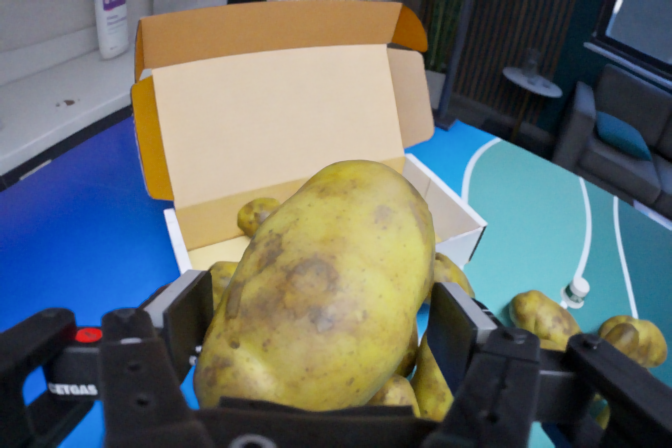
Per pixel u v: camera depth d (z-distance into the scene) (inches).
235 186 16.31
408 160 20.14
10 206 17.28
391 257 4.30
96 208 18.19
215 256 16.84
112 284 14.92
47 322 2.57
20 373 2.00
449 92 27.64
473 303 4.03
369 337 3.93
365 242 4.29
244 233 18.07
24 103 25.45
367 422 2.08
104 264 15.62
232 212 16.89
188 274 4.34
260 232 4.73
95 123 25.83
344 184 4.67
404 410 2.26
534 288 17.70
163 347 2.25
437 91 105.23
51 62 31.75
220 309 4.33
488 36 103.69
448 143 27.22
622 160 72.29
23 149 20.60
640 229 22.93
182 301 3.66
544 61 98.32
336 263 4.12
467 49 109.84
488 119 115.52
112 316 2.94
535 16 91.84
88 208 18.11
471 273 18.02
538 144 108.37
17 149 20.23
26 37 28.79
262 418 2.04
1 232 15.76
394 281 4.22
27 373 2.06
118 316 2.85
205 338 4.22
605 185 76.71
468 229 17.50
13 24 27.32
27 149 20.91
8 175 20.38
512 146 28.54
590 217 22.95
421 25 17.03
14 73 28.74
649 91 75.07
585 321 16.35
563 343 13.69
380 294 4.08
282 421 2.03
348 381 3.86
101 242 16.54
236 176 16.27
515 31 98.28
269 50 16.08
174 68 14.28
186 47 13.94
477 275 17.96
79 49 34.09
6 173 20.22
